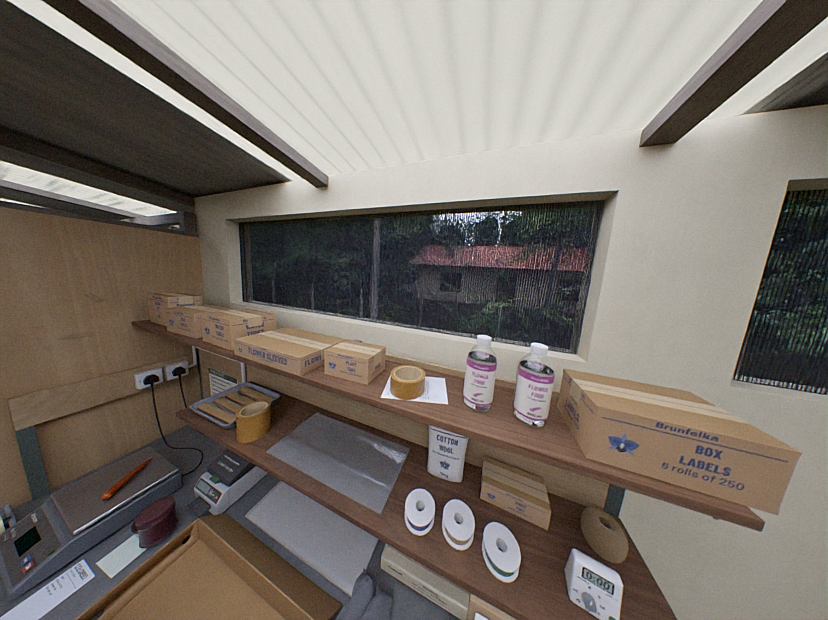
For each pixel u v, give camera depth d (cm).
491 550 40.8
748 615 48.8
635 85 39.4
